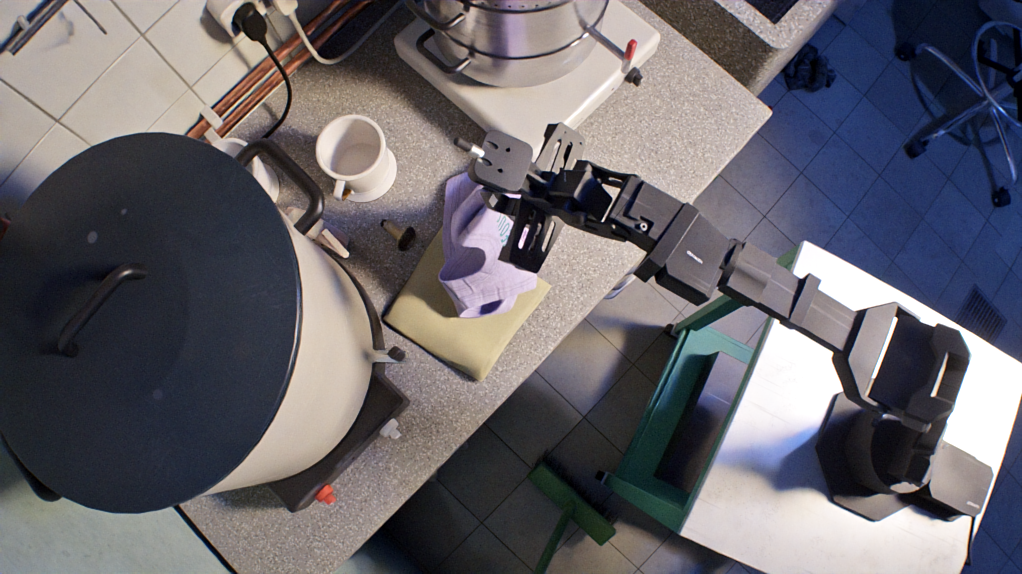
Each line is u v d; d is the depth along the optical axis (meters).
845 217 1.957
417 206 1.031
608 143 1.046
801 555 0.890
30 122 0.696
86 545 0.688
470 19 0.805
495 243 0.849
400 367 0.984
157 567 0.785
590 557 1.783
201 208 0.579
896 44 2.078
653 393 1.680
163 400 0.541
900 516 0.895
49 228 0.578
